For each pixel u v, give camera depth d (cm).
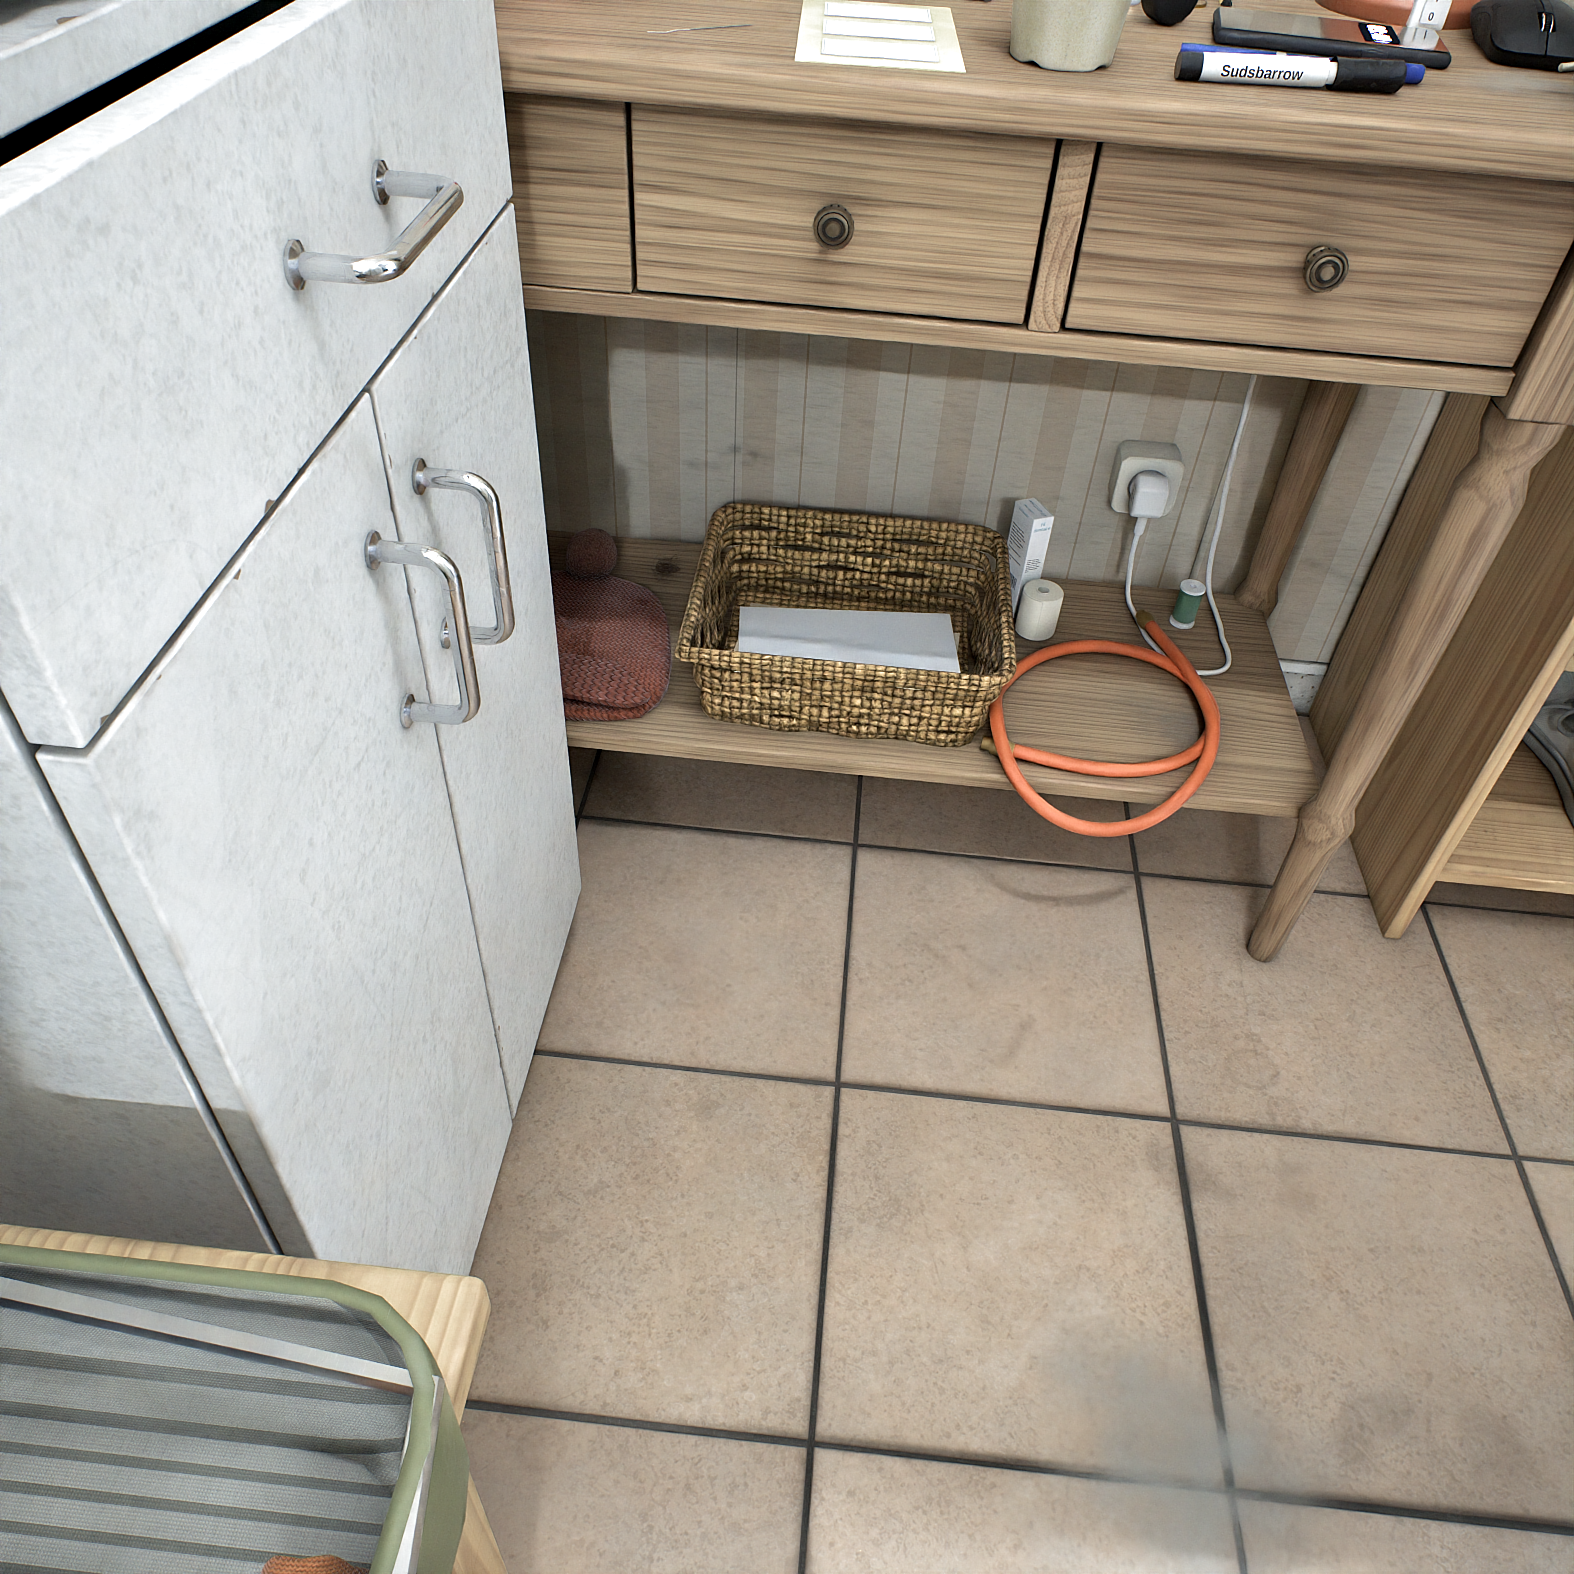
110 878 40.4
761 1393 90.4
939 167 75.4
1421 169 73.1
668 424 134.6
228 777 45.2
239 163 41.7
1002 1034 114.7
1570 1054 116.5
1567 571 99.8
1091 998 118.3
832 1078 110.3
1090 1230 101.0
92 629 36.1
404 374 58.3
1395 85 72.4
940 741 114.4
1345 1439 90.2
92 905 41.1
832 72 70.2
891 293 80.9
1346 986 121.1
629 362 130.1
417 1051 70.5
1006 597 116.7
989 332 81.9
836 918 123.9
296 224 46.1
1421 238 75.7
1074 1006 117.5
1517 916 129.1
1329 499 133.7
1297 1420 91.0
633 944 120.1
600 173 77.4
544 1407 88.9
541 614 88.9
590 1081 108.7
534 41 71.7
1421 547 126.0
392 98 53.7
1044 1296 96.8
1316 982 121.2
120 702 38.6
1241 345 81.8
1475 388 81.6
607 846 129.5
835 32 76.4
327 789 54.2
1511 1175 106.8
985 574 136.9
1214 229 76.5
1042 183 75.5
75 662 35.5
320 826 53.8
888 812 135.5
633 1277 96.1
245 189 42.2
